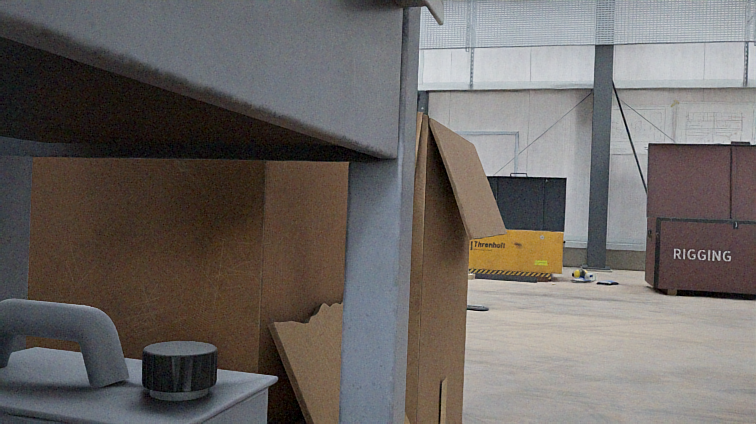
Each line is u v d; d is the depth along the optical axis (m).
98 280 0.688
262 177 0.638
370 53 0.329
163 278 0.673
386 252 0.403
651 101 7.925
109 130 0.349
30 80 0.210
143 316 0.674
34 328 0.390
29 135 0.393
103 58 0.146
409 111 0.412
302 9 0.246
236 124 0.304
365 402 0.406
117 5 0.147
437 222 1.172
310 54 0.255
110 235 0.686
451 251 1.297
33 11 0.124
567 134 8.189
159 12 0.162
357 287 0.408
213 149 0.424
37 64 0.184
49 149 0.460
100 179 0.686
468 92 8.530
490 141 8.448
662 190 5.947
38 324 0.388
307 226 0.752
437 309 1.206
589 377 2.385
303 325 0.701
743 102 7.646
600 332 3.362
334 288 0.852
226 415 0.358
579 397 2.110
